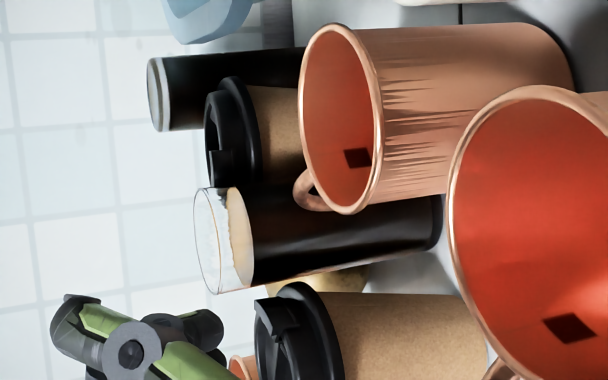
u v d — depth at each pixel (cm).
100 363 16.4
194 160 58.5
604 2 26.3
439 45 26.3
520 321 19.7
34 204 54.0
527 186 21.1
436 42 26.4
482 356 36.2
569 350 18.7
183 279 59.5
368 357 32.6
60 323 16.8
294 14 57.3
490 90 26.1
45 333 55.6
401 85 24.8
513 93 16.8
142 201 57.2
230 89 40.9
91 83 54.4
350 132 32.0
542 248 21.4
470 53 26.5
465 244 20.5
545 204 21.6
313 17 53.5
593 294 21.0
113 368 15.9
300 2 55.7
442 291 40.3
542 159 20.9
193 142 58.2
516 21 31.2
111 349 16.1
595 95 16.3
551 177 21.4
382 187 26.0
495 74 26.4
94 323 16.6
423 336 34.7
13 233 53.7
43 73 53.0
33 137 53.3
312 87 30.8
